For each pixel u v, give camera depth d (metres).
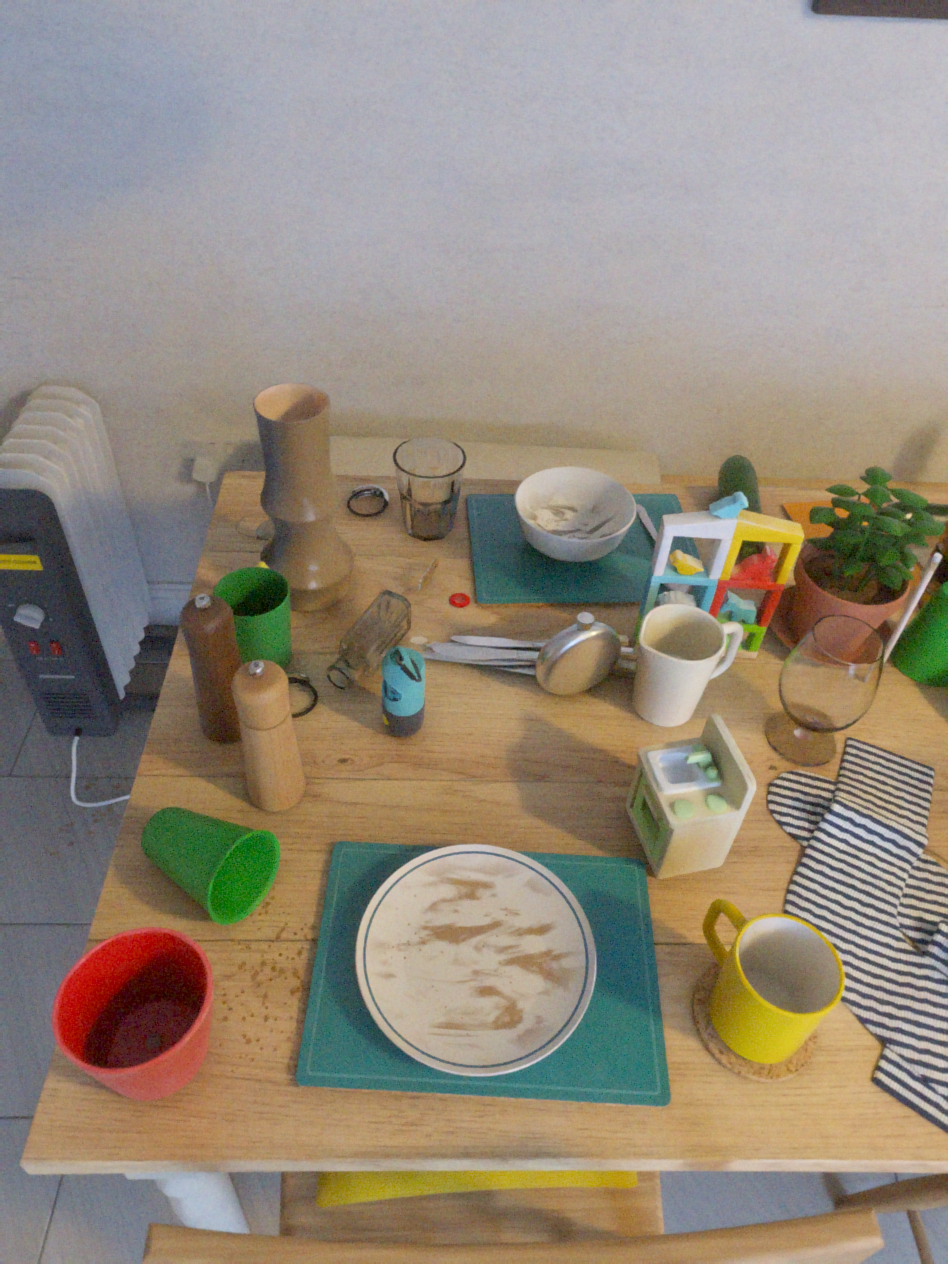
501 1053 0.719
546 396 1.711
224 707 0.903
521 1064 0.709
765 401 1.726
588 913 0.822
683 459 1.815
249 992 0.764
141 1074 0.634
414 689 0.898
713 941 0.778
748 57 1.331
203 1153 0.680
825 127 1.398
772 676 1.045
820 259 1.539
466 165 1.426
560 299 1.580
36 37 1.302
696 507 1.261
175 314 1.589
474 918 0.806
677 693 0.937
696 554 1.181
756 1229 0.534
